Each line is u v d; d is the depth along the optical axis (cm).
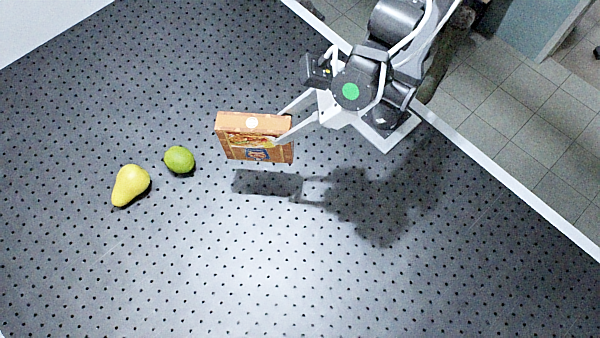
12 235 93.6
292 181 99.4
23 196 97.2
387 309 88.3
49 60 112.3
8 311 87.3
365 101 58.8
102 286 89.5
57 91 108.5
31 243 93.0
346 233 94.6
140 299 88.6
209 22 118.0
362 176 100.1
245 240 93.7
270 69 111.9
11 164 100.4
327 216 96.1
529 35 208.6
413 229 95.1
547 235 94.9
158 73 111.0
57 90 108.6
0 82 109.4
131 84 109.6
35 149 102.0
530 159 194.3
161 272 91.2
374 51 56.4
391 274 91.1
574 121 202.4
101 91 108.7
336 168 100.8
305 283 90.2
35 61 112.1
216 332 86.2
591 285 90.7
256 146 83.1
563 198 186.9
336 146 103.1
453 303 88.9
